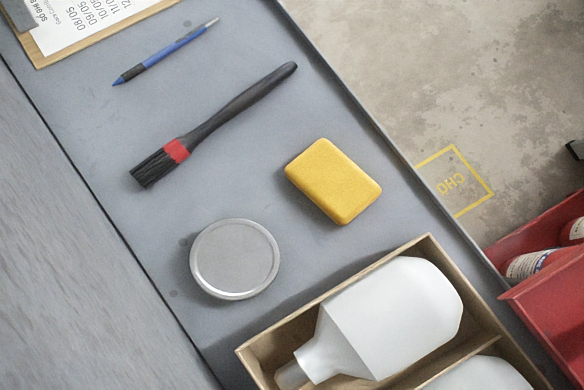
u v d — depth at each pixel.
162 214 0.604
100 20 0.647
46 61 0.639
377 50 1.629
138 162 0.617
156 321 0.518
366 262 0.589
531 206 1.525
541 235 1.419
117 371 0.362
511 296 0.473
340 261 0.590
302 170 0.580
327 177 0.578
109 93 0.634
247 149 0.617
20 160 0.468
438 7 1.653
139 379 0.387
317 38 1.640
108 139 0.623
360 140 0.617
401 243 0.592
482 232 1.514
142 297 0.529
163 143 0.621
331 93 0.629
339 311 0.495
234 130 0.622
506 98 1.590
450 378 0.495
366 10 1.655
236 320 0.580
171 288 0.588
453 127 1.576
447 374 0.502
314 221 0.599
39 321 0.311
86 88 0.636
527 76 1.603
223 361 0.571
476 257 0.588
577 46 1.618
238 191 0.608
